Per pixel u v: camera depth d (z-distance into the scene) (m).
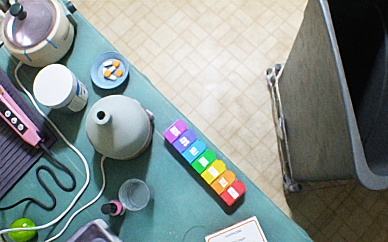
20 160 0.673
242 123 1.504
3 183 0.667
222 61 1.568
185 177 0.655
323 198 1.418
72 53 0.722
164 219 0.641
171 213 0.642
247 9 1.617
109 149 0.573
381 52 0.888
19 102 0.701
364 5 0.874
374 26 0.896
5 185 0.665
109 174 0.663
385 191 1.407
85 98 0.680
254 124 1.500
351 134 0.599
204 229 0.633
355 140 0.596
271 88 1.529
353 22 0.967
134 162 0.666
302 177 1.123
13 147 0.681
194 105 1.532
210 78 1.554
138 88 0.696
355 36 1.020
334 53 0.633
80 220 0.648
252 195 0.641
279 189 1.437
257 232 0.589
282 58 1.556
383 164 0.949
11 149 0.680
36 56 0.651
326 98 0.752
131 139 0.574
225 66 1.562
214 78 1.553
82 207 0.649
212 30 1.602
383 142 0.950
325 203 1.413
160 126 0.678
